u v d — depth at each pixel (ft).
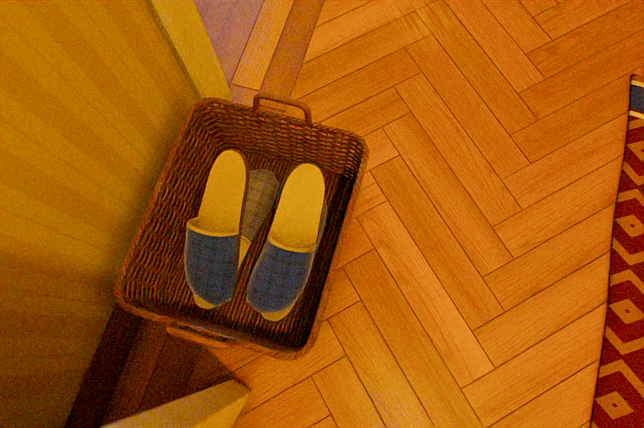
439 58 2.946
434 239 2.597
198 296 2.334
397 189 2.689
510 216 2.629
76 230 1.764
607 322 2.423
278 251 2.144
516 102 2.841
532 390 2.353
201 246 2.188
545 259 2.550
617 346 2.384
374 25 3.031
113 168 1.895
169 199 2.253
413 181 2.702
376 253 2.580
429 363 2.402
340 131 2.195
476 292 2.505
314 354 2.427
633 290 2.466
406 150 2.760
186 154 2.306
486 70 2.912
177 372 2.414
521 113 2.818
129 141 1.957
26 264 1.544
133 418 1.159
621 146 2.740
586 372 2.373
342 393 2.368
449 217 2.632
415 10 3.062
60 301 1.787
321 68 2.943
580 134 2.768
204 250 2.194
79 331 1.980
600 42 2.955
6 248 1.436
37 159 1.461
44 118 1.442
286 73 2.937
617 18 3.007
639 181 2.647
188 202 2.483
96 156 1.760
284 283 2.217
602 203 2.638
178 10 1.990
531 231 2.598
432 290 2.512
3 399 1.616
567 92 2.854
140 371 2.420
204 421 1.476
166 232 2.311
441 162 2.733
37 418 1.850
